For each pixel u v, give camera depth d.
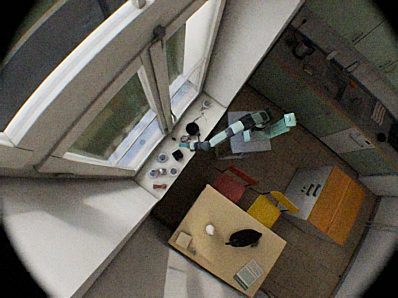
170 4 0.539
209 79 1.688
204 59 1.296
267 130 1.735
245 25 0.986
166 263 1.489
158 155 1.777
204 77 1.605
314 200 2.167
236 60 1.268
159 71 0.747
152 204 1.370
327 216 2.100
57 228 0.401
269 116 1.544
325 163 3.082
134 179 1.709
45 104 0.385
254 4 0.849
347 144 2.649
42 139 0.429
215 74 1.564
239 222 1.990
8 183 0.384
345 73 2.279
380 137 2.246
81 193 0.679
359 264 2.633
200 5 0.698
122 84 0.603
